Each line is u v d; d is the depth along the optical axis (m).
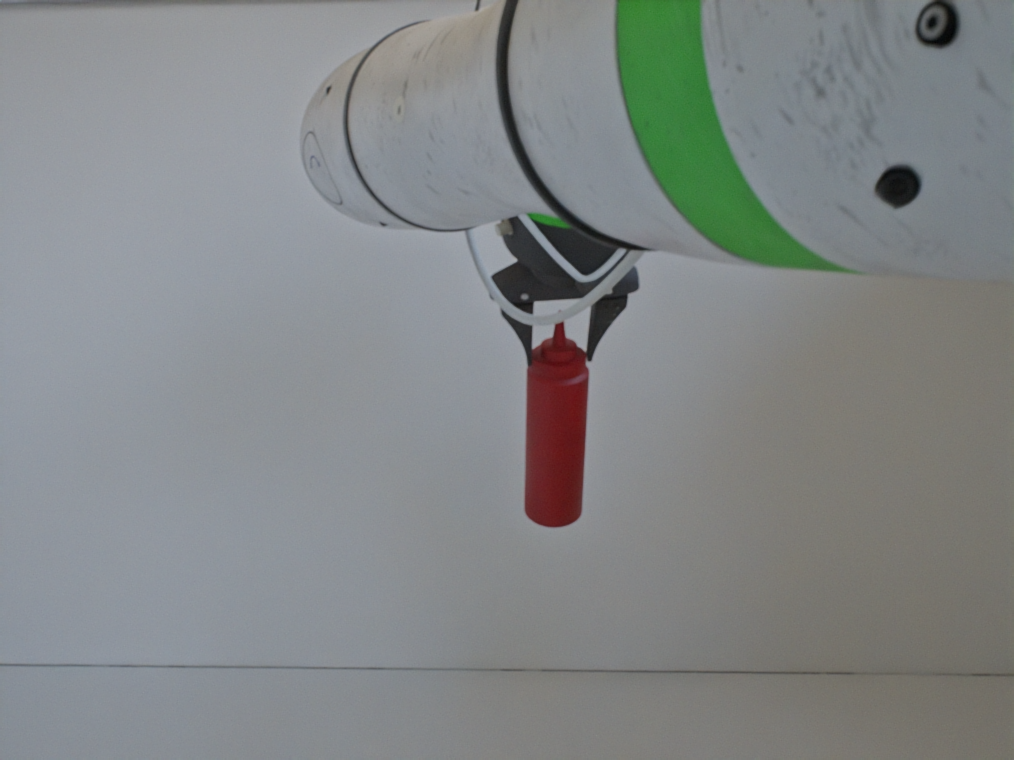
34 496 1.118
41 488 1.117
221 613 1.114
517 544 1.090
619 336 1.069
